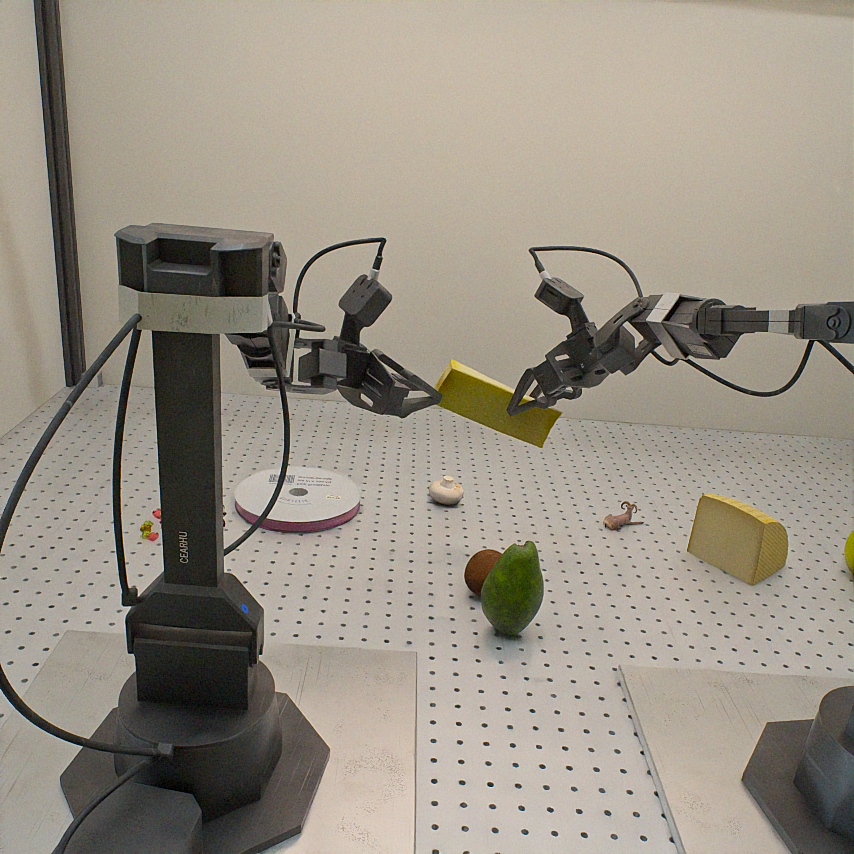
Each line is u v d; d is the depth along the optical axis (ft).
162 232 1.802
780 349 5.227
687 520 4.139
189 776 2.058
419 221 4.913
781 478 4.743
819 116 4.719
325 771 2.354
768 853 2.214
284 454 2.394
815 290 5.090
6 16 4.113
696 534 3.777
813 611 3.444
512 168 4.807
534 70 4.615
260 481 4.016
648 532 3.984
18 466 4.086
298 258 4.986
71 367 5.143
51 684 2.593
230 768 2.104
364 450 4.623
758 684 2.887
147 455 4.328
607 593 3.443
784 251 5.000
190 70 4.598
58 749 2.348
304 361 2.995
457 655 2.972
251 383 5.275
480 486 4.310
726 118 4.718
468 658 2.961
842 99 4.687
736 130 4.743
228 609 2.060
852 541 3.699
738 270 5.040
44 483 3.941
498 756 2.526
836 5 4.511
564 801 2.382
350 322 3.019
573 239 4.961
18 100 4.297
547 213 4.903
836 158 4.805
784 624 3.335
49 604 3.055
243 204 4.867
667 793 2.383
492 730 2.629
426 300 5.088
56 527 3.572
